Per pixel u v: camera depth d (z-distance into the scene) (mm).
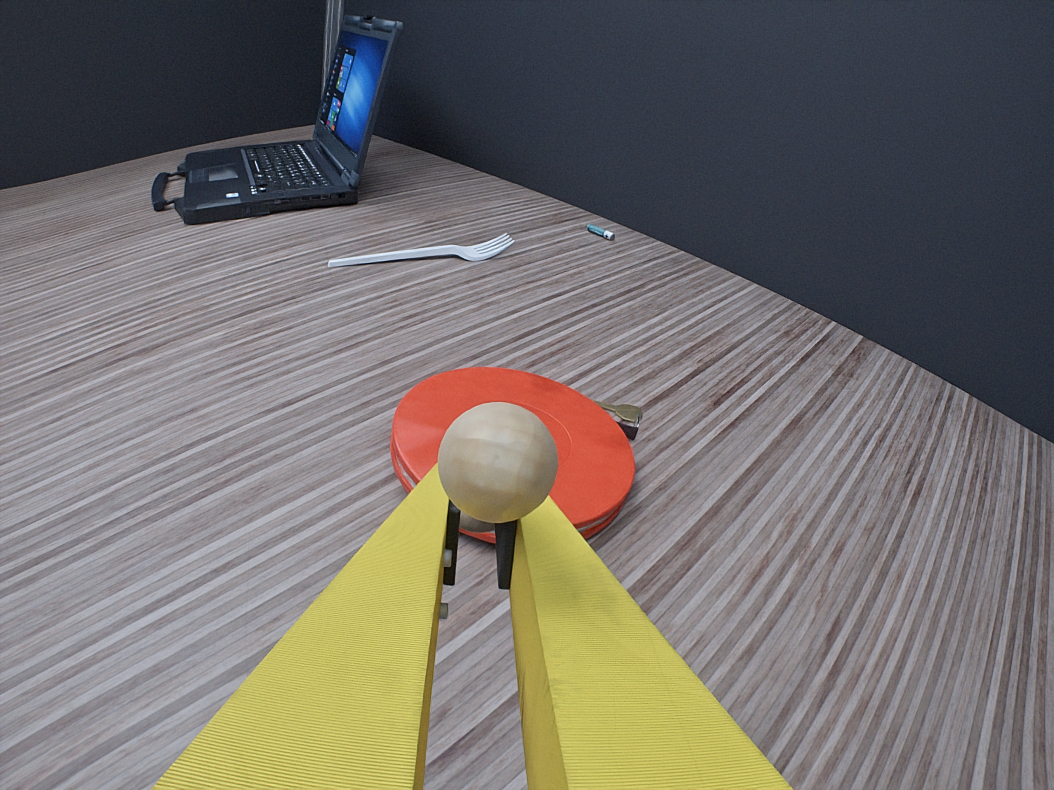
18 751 215
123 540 327
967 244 580
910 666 324
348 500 390
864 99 598
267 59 1095
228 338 524
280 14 1057
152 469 380
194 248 674
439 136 1085
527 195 962
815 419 541
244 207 755
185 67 971
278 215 782
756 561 391
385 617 61
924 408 590
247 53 1054
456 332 581
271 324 552
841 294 714
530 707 64
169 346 502
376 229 770
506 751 269
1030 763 269
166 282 597
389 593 67
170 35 914
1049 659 329
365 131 788
